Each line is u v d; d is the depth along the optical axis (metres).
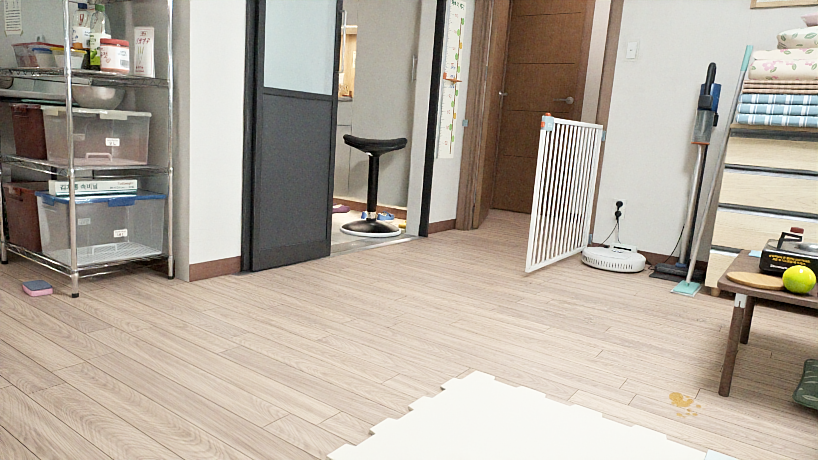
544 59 4.834
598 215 3.425
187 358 1.597
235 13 2.290
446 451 1.208
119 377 1.456
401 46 3.671
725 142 2.600
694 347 1.976
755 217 2.514
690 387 1.643
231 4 2.268
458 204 3.972
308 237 2.771
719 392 1.605
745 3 2.884
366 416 1.349
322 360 1.648
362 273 2.643
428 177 3.568
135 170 2.465
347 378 1.543
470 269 2.869
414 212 3.650
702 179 3.050
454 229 4.005
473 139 3.876
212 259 2.390
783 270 1.641
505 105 5.084
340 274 2.598
